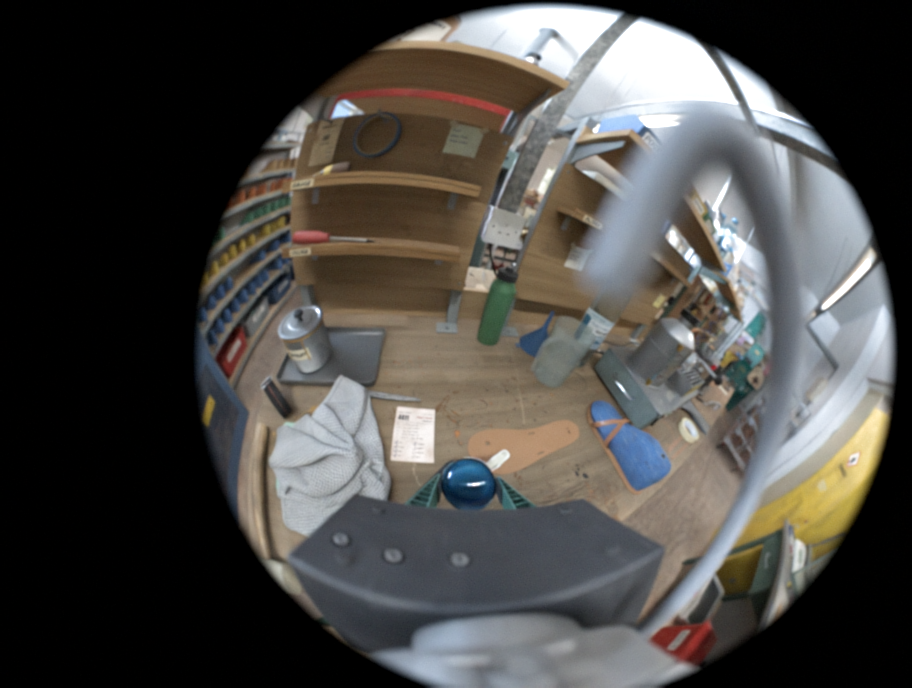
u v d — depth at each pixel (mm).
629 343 957
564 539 59
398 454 249
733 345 3125
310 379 225
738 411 3711
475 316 591
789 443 1327
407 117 131
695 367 1148
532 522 72
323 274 254
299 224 144
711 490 1455
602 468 388
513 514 79
